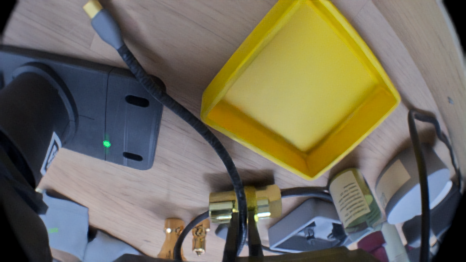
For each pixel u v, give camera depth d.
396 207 0.174
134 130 0.147
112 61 0.128
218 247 0.275
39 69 0.108
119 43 0.111
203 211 0.221
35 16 0.102
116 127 0.144
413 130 0.130
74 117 0.131
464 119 0.099
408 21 0.086
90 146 0.153
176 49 0.128
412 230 0.274
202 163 0.181
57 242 0.225
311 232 0.220
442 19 0.053
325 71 0.135
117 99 0.132
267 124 0.156
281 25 0.098
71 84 0.123
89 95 0.129
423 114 0.164
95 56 0.125
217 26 0.121
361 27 0.121
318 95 0.145
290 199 0.216
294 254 0.087
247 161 0.182
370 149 0.184
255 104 0.147
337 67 0.133
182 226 0.223
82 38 0.117
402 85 0.146
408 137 0.179
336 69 0.134
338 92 0.144
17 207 0.062
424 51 0.096
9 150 0.085
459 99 0.089
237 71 0.111
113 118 0.140
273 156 0.146
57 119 0.116
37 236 0.067
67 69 0.117
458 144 0.158
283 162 0.150
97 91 0.128
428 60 0.100
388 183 0.190
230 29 0.122
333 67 0.133
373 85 0.141
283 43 0.124
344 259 0.066
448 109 0.126
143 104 0.139
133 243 0.270
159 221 0.232
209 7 0.115
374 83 0.140
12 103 0.085
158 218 0.229
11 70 0.110
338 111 0.153
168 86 0.141
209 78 0.139
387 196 0.189
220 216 0.176
